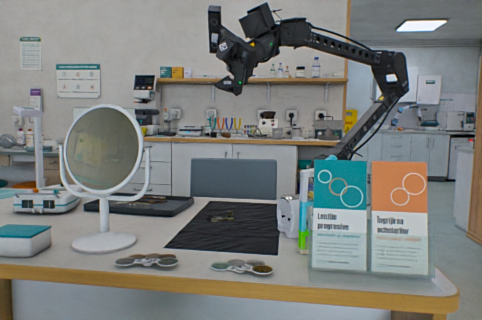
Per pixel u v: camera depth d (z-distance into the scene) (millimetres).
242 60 819
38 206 1080
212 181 1751
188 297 958
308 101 3039
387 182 699
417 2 4739
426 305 609
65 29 3267
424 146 6443
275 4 3000
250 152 2603
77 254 770
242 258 763
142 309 980
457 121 6391
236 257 768
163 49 3163
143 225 989
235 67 836
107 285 686
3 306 1002
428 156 6450
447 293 619
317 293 632
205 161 1758
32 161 3136
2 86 3404
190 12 3101
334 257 694
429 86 6644
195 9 3093
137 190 2709
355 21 5672
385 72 1103
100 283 687
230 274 682
